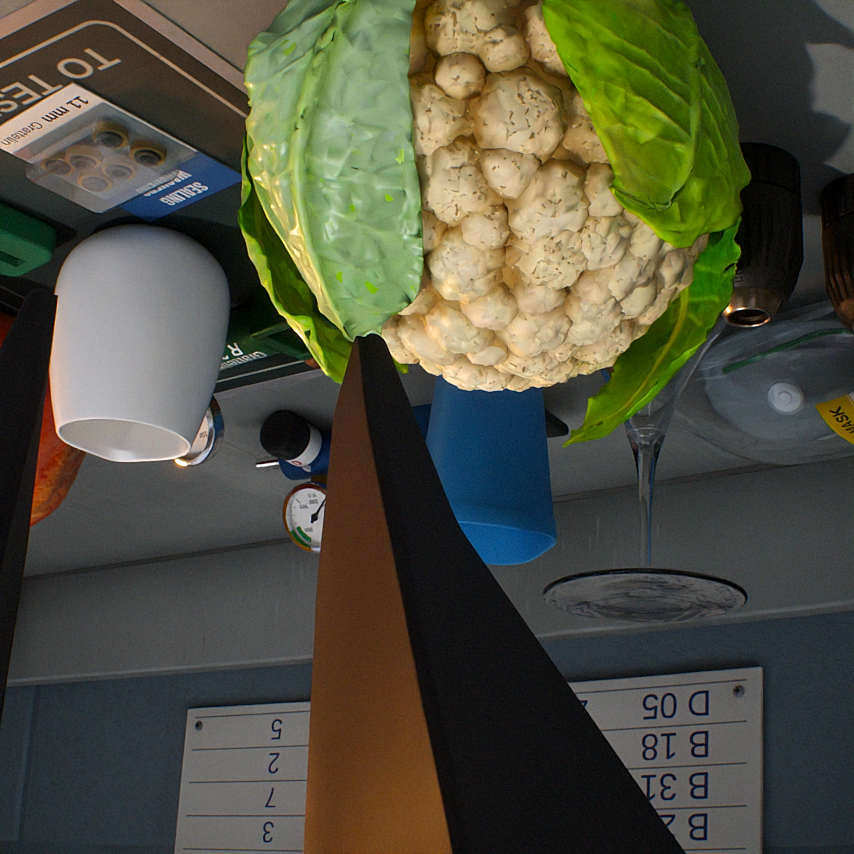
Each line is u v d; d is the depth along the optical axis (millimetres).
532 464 704
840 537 837
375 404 148
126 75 532
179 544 1119
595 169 425
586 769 119
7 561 127
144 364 608
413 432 145
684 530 898
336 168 418
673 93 424
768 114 532
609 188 401
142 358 608
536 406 720
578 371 502
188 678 1143
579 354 479
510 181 418
